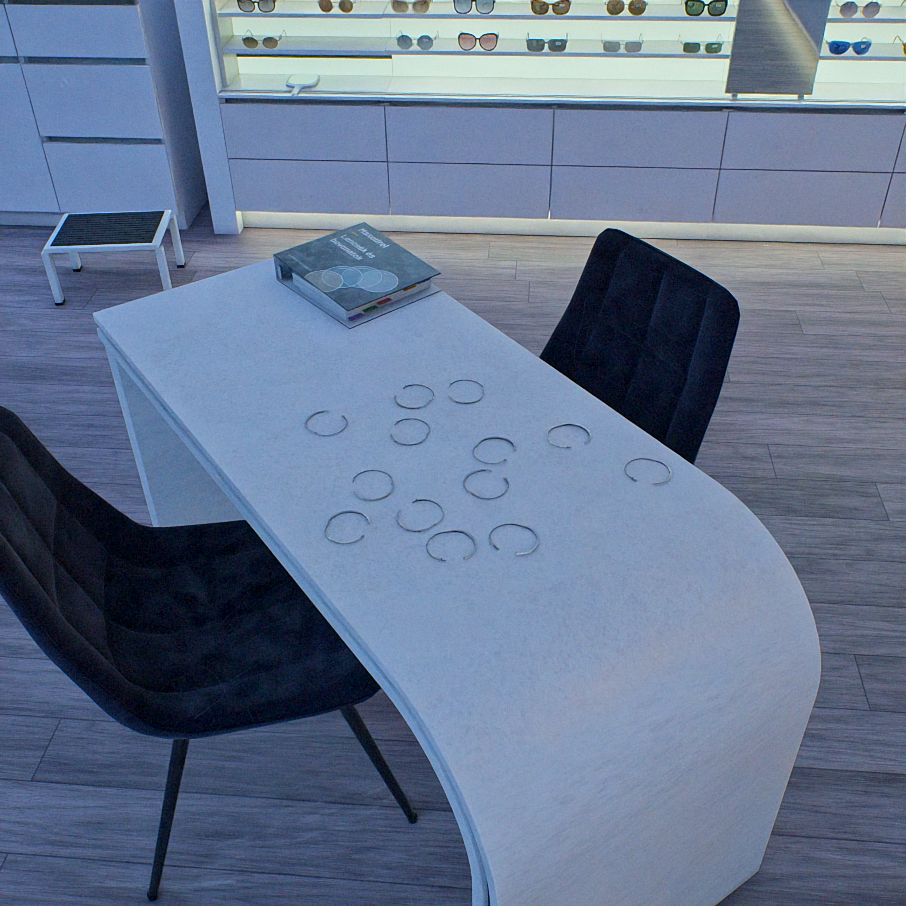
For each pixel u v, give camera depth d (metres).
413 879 1.812
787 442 2.815
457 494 1.501
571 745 1.250
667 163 3.579
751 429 2.865
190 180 3.946
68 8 3.395
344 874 1.822
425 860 1.841
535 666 1.269
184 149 3.866
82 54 3.488
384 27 3.602
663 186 3.633
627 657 1.310
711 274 3.598
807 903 1.767
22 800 1.951
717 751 1.390
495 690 1.240
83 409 2.989
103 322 1.915
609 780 1.277
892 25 3.449
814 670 1.468
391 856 1.848
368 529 1.443
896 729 2.053
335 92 3.564
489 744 1.209
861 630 2.264
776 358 3.157
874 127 3.437
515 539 1.422
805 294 3.475
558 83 3.609
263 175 3.744
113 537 1.752
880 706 2.099
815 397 2.986
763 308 3.403
